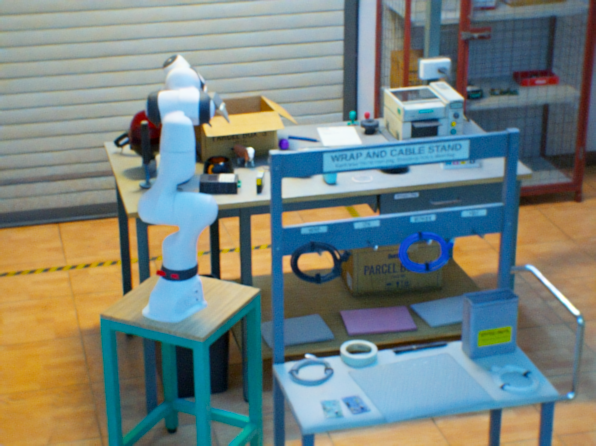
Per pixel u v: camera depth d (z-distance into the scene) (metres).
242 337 4.857
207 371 4.134
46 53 6.240
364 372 3.527
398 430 4.769
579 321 3.382
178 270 4.193
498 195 4.853
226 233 6.436
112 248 6.279
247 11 6.397
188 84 4.195
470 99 6.398
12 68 6.230
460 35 6.244
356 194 4.684
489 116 7.000
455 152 3.464
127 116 6.466
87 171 6.518
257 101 5.163
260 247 6.275
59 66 6.280
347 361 3.571
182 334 4.095
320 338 4.998
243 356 4.877
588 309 5.656
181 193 4.145
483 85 6.734
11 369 5.208
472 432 4.756
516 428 4.781
